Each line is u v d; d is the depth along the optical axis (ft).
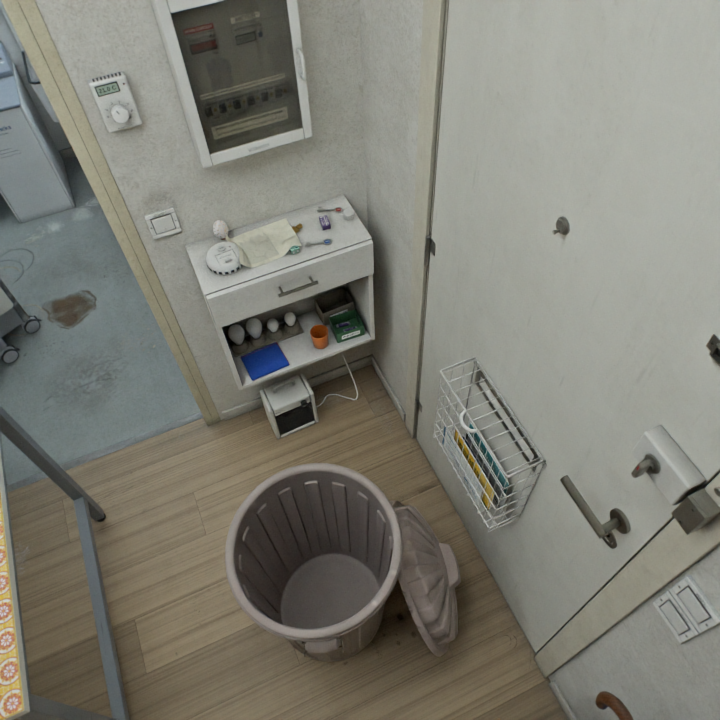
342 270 6.122
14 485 8.079
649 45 2.490
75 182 11.530
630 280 3.106
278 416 7.931
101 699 6.643
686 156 2.515
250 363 7.105
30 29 4.163
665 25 2.387
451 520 7.654
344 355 8.621
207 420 8.405
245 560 5.786
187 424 8.532
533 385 4.515
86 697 6.658
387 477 8.002
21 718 4.276
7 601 4.481
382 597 5.125
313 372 8.618
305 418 8.449
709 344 2.757
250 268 5.845
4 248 10.591
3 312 8.546
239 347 7.170
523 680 6.632
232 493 7.938
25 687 4.208
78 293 9.959
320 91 5.417
